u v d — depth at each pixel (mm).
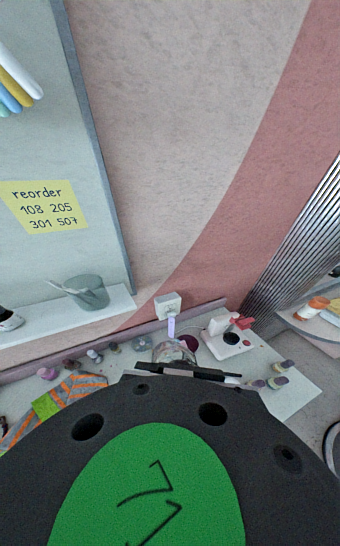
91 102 174
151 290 456
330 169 387
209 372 131
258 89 224
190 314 632
